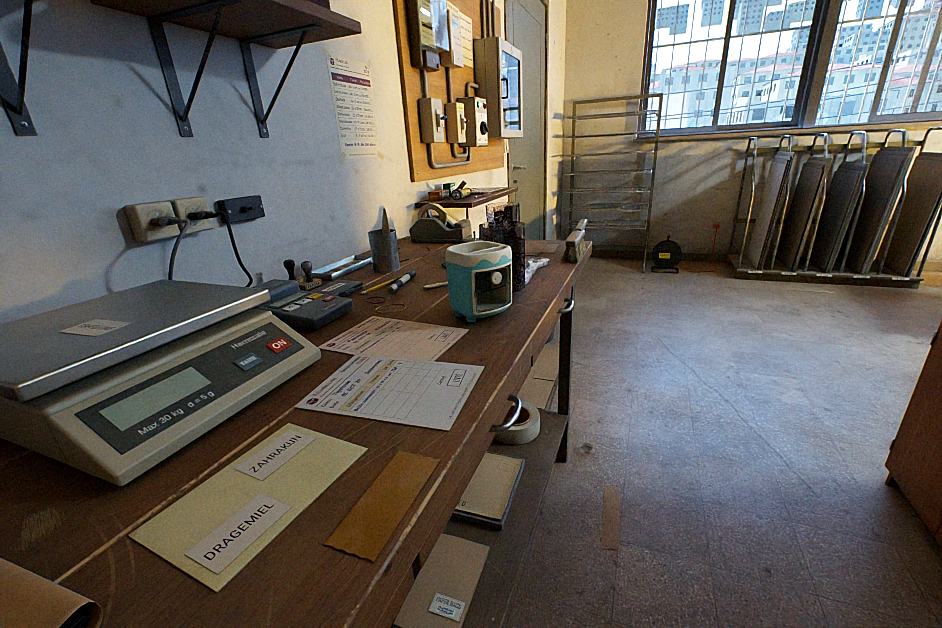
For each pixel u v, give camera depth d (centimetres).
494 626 86.4
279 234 107.5
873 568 116.1
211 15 76.4
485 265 70.7
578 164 424.7
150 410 45.3
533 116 316.1
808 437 167.3
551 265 109.7
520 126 240.0
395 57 146.6
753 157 338.1
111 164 72.8
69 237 68.4
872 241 314.0
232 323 59.9
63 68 65.8
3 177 60.8
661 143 390.9
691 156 385.7
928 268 350.7
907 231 318.3
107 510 38.4
